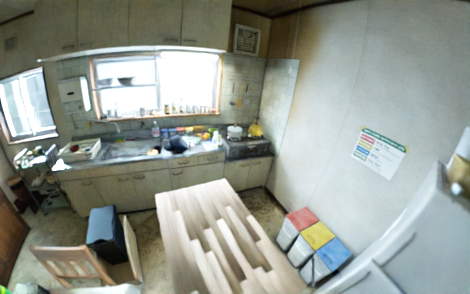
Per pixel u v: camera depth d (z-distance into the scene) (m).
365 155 0.968
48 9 0.539
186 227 0.698
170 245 0.603
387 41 0.657
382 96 0.794
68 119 1.283
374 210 0.900
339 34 0.970
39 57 0.686
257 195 2.196
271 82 1.898
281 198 1.981
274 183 2.100
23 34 0.622
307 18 1.201
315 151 1.424
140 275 1.032
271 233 1.643
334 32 1.004
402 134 0.704
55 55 0.761
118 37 0.953
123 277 0.943
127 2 0.838
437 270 0.192
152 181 1.520
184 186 1.714
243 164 1.908
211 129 1.887
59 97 1.142
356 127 1.017
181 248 0.599
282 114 1.798
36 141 1.162
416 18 0.426
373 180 0.916
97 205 1.367
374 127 0.884
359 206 1.021
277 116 1.887
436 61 0.415
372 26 0.712
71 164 1.111
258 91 2.099
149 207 1.659
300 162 1.624
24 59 0.748
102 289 0.474
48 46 0.692
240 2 1.331
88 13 0.741
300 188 1.652
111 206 1.106
